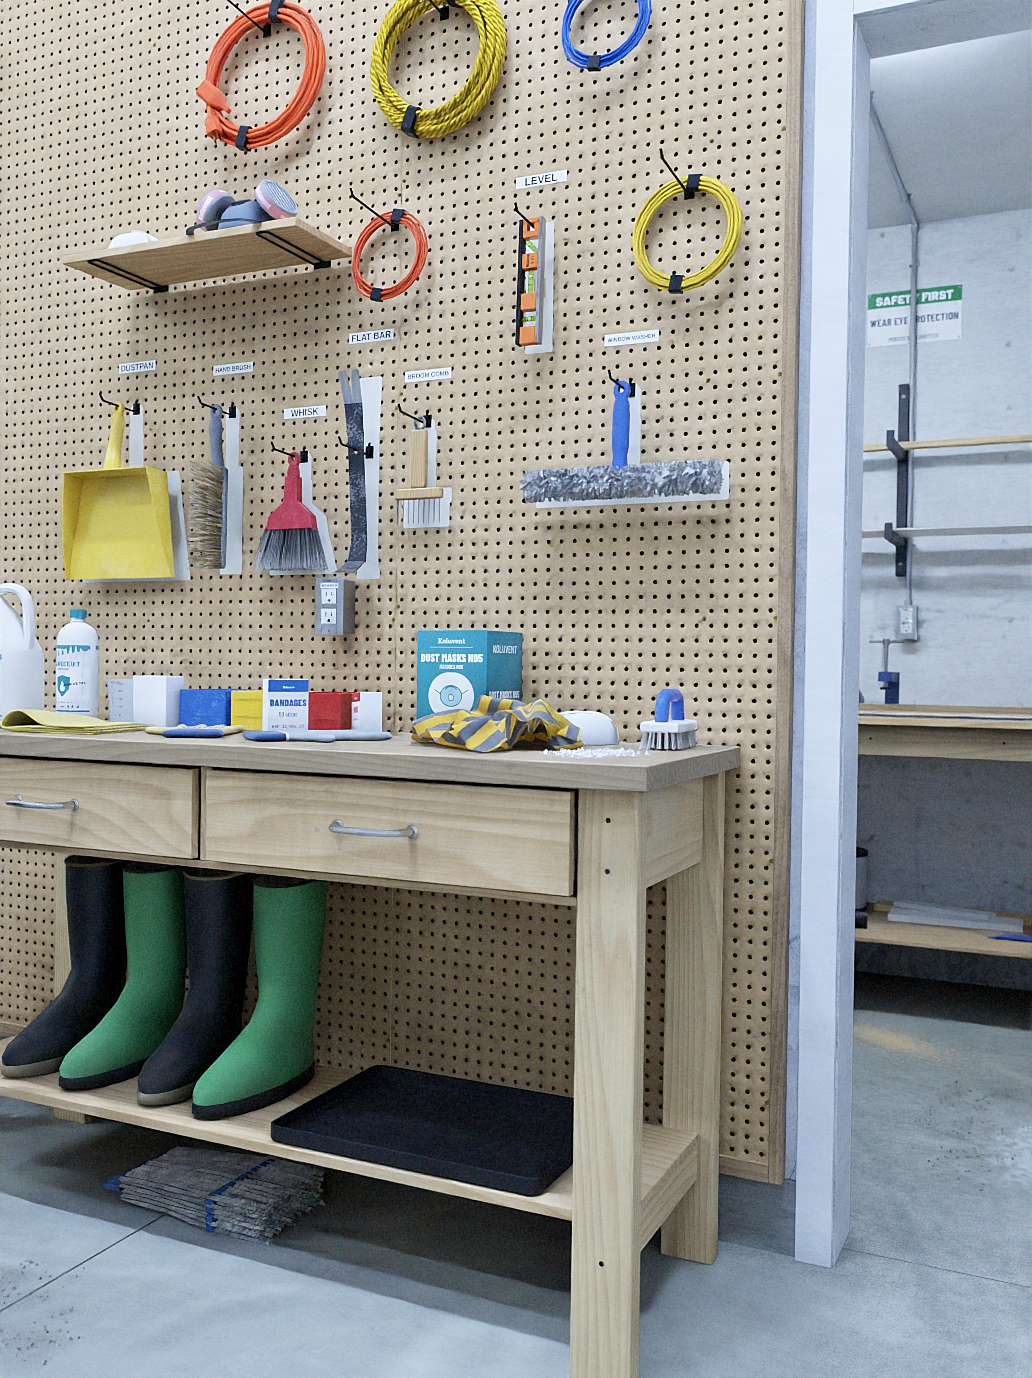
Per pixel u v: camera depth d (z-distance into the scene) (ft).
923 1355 5.815
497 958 7.438
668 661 6.969
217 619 8.314
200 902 7.403
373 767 5.891
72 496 8.581
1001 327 12.633
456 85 7.518
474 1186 5.948
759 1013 6.761
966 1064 10.153
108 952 7.903
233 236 7.443
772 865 6.725
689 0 6.892
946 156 11.294
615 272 7.089
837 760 6.615
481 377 7.459
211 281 8.318
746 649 6.779
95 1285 6.357
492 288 7.423
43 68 8.969
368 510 7.802
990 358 12.680
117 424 8.392
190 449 8.402
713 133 6.839
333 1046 7.941
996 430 12.660
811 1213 6.690
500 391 7.428
